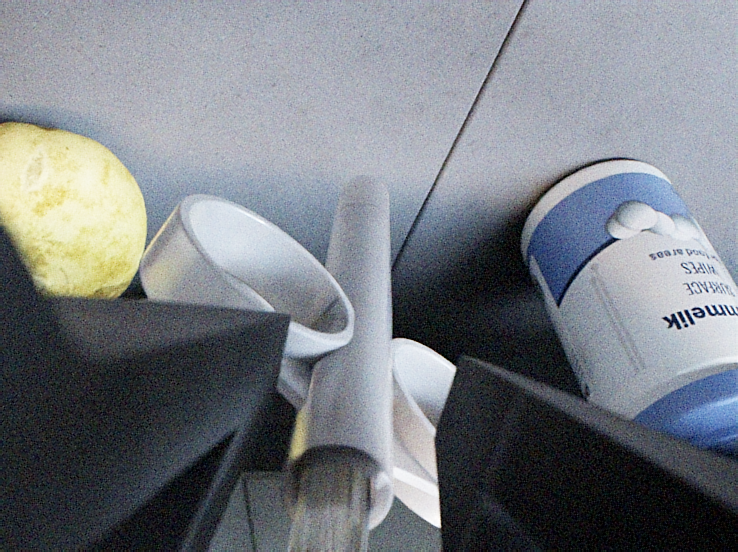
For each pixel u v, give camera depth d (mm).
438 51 348
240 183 416
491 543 65
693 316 354
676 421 346
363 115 381
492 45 346
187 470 67
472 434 73
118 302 58
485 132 394
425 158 409
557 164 416
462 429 77
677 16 330
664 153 409
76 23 321
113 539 62
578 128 393
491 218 453
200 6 320
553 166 417
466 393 77
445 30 338
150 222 435
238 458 76
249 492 692
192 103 367
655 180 400
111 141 382
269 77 357
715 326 349
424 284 503
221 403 60
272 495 695
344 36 339
